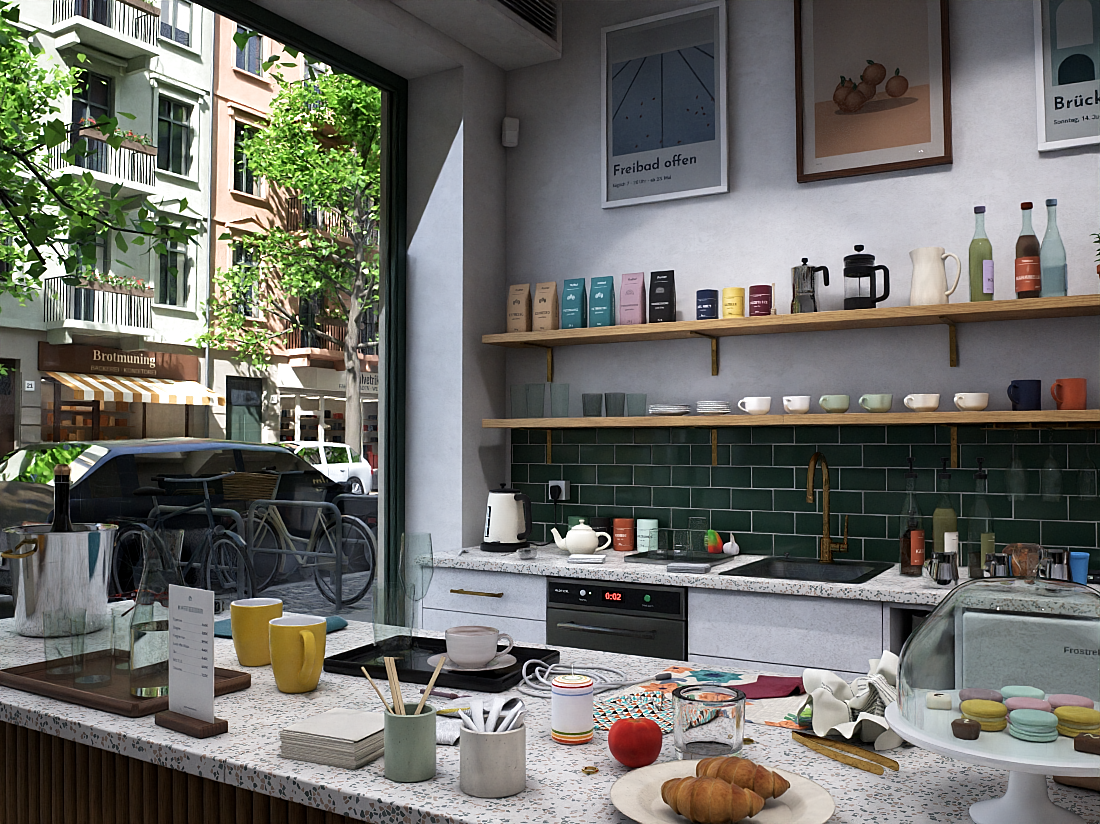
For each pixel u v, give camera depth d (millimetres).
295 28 3308
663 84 3571
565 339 3557
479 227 3777
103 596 1971
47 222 6969
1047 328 2920
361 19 3282
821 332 3275
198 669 1288
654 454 3570
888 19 3159
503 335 3644
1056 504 2888
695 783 961
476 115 3768
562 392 3787
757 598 2750
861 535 3182
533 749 1219
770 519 3341
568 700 1236
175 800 1438
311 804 1095
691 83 3514
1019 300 2744
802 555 3281
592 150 3743
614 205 3656
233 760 1168
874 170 3167
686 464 3506
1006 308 2761
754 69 3416
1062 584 2402
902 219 3147
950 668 2624
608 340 3590
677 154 3537
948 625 2623
